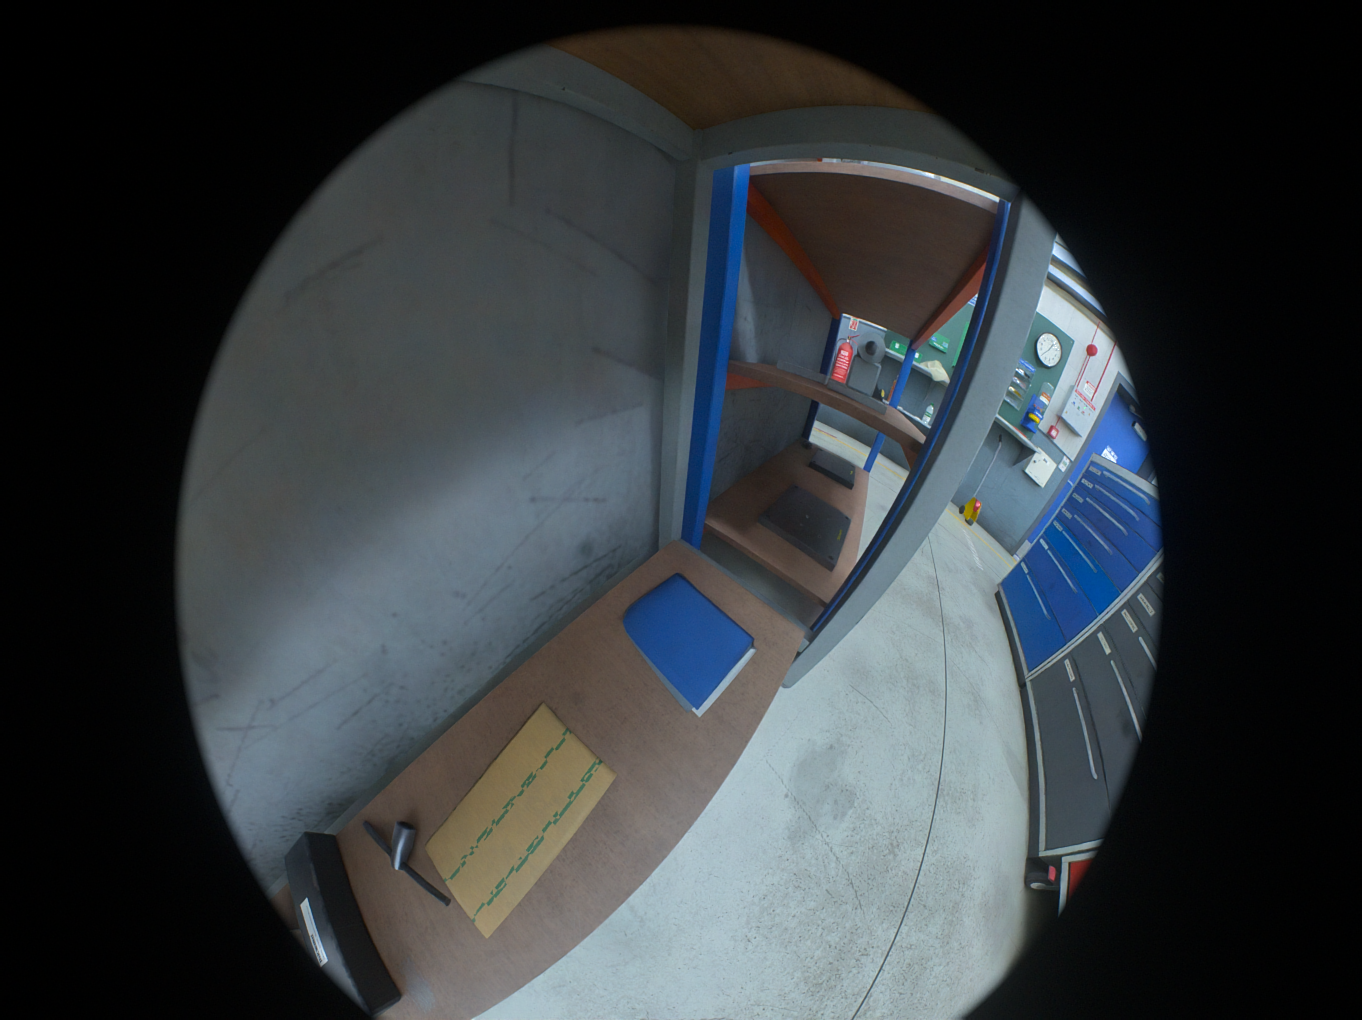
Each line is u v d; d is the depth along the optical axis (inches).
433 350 5.23
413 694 10.34
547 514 14.07
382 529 6.59
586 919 5.97
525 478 11.76
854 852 11.27
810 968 5.61
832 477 39.37
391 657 8.56
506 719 11.84
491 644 14.67
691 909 10.05
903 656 22.89
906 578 31.82
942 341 38.32
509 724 11.69
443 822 7.27
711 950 7.83
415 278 3.09
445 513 8.97
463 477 8.99
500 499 11.14
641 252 8.37
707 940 8.39
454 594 11.03
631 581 18.94
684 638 15.68
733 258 10.21
